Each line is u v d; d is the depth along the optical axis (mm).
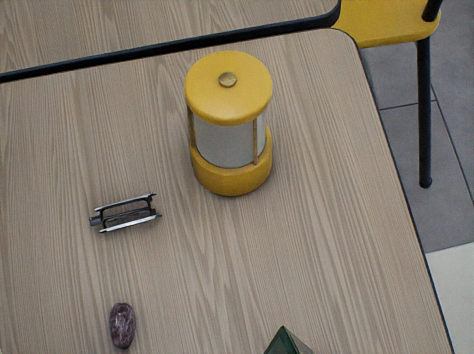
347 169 1161
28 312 1082
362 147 1175
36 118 1206
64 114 1208
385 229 1122
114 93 1221
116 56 1255
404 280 1091
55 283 1099
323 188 1150
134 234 1126
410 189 2017
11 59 1251
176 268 1105
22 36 1269
